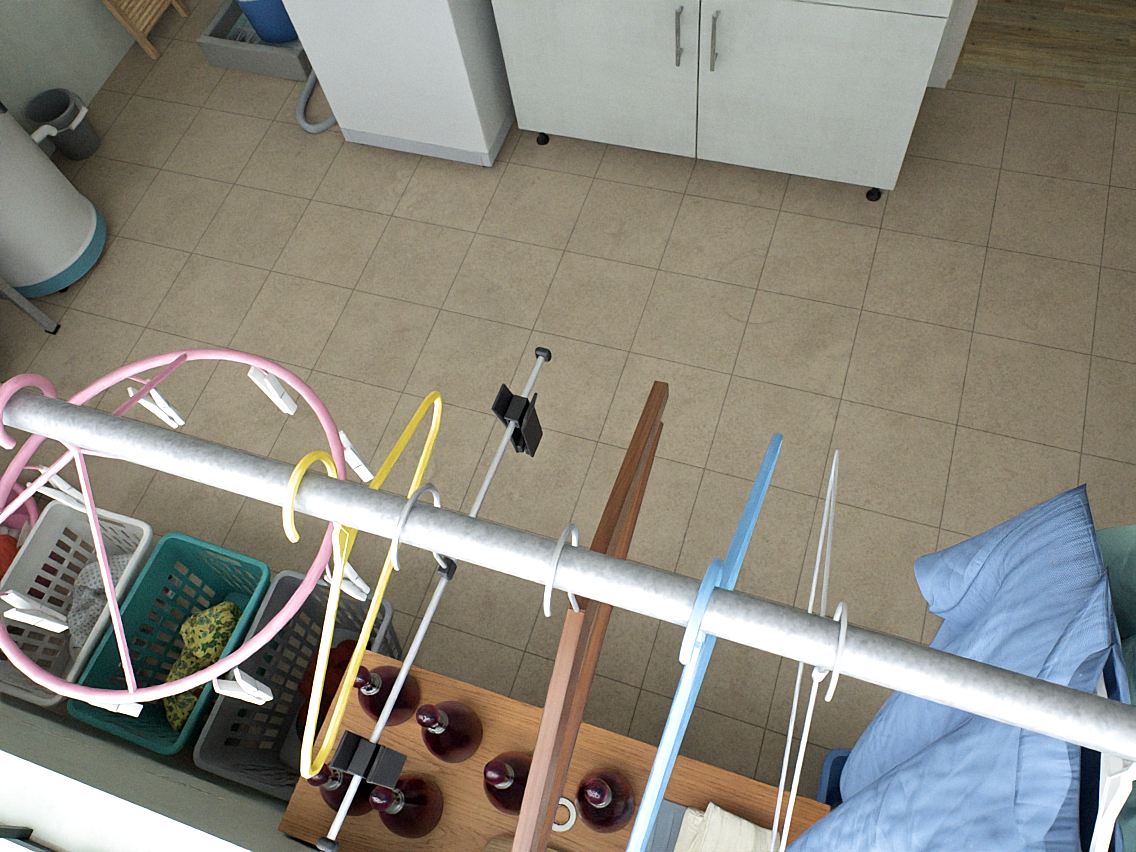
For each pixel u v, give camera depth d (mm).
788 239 2661
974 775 589
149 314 2813
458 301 2698
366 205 2915
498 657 2196
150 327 2789
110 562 2265
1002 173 2678
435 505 534
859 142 2456
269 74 3238
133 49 3405
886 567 2186
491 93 2742
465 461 2450
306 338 2701
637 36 2383
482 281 2722
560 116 2743
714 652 2141
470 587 2285
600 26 2393
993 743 581
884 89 2279
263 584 2032
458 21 2421
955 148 2741
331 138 3072
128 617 2057
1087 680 517
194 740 1973
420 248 2808
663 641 2167
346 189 2957
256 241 2899
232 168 3061
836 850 860
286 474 516
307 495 508
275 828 1464
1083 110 2749
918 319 2487
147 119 3220
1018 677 423
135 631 2086
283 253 2863
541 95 2690
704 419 2424
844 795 1164
